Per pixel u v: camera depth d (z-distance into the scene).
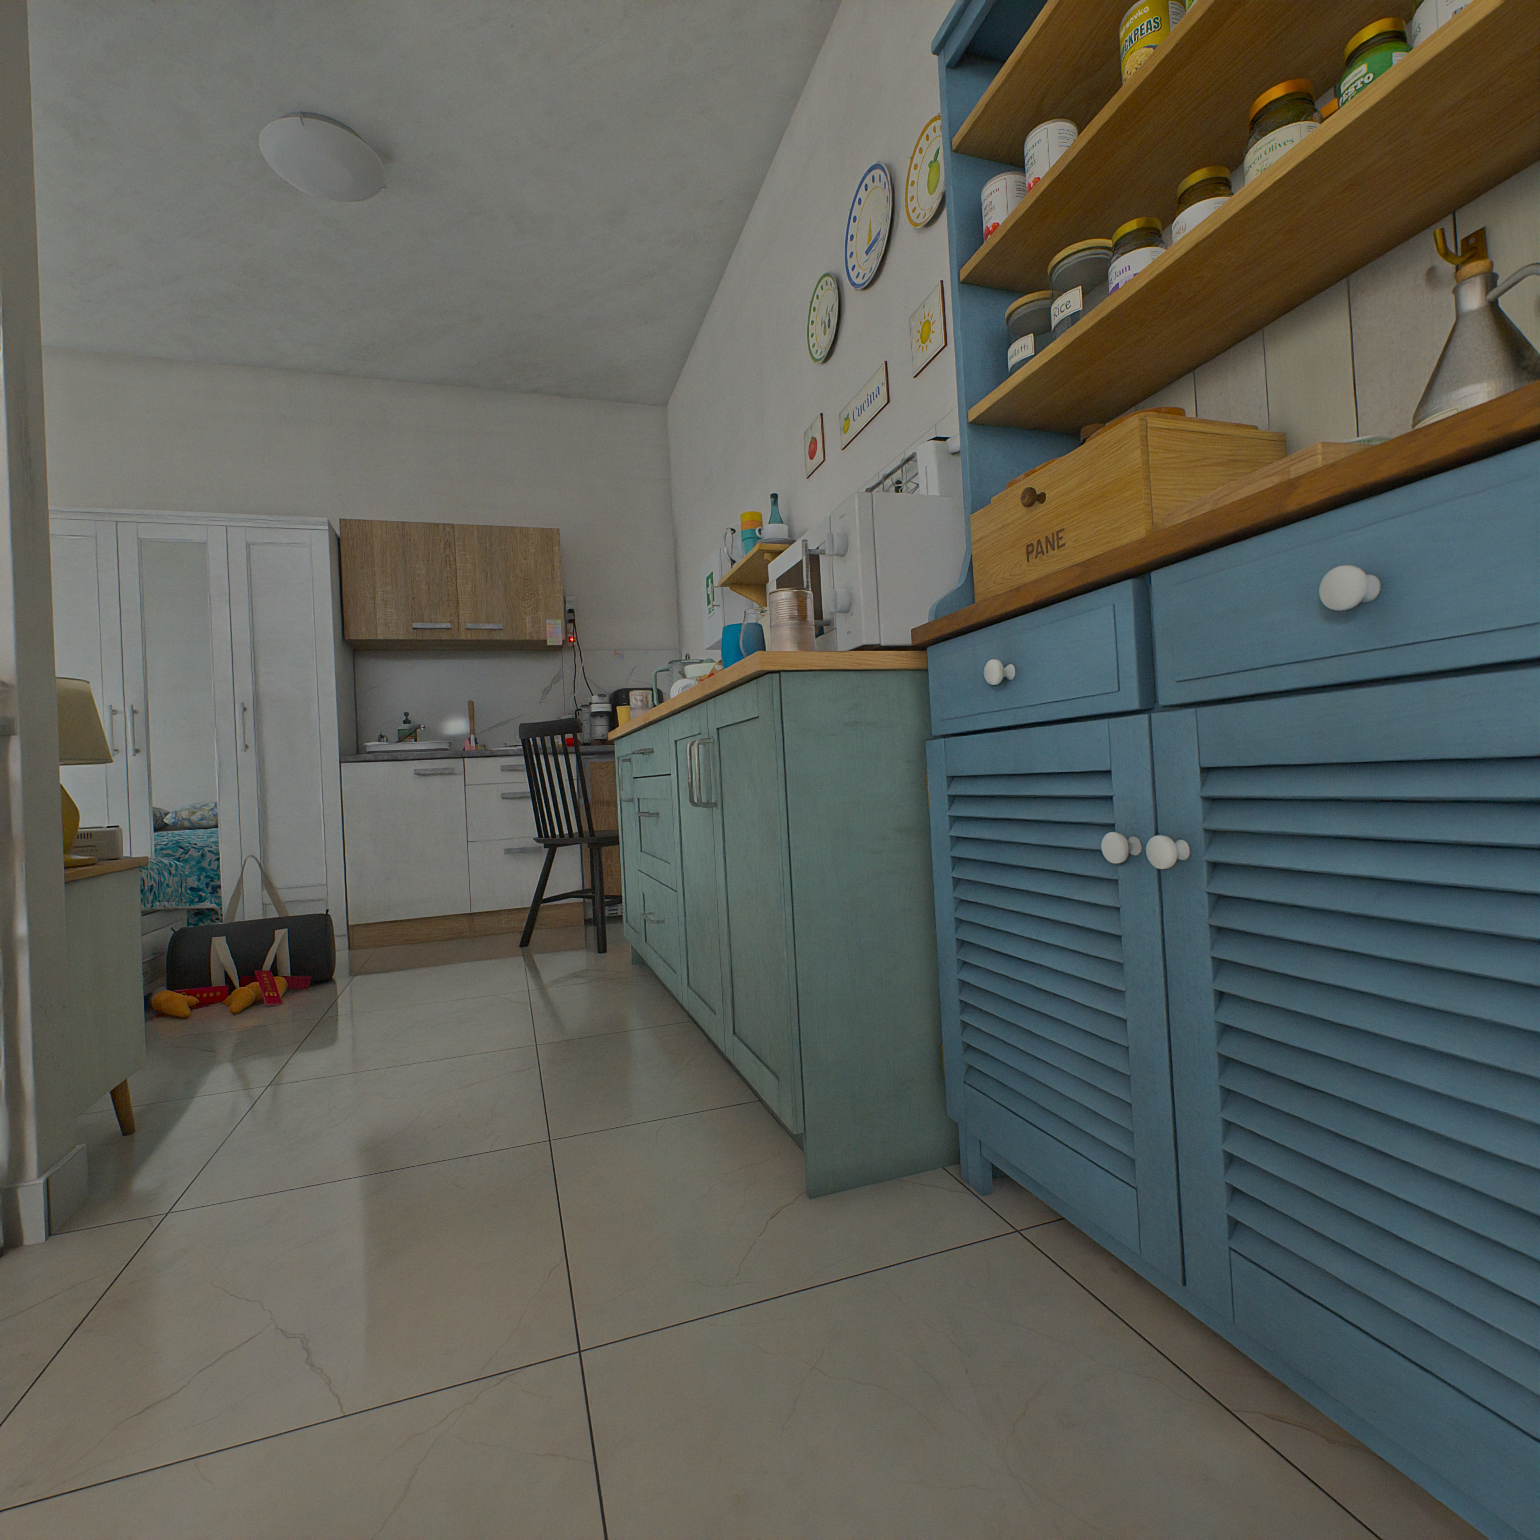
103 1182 1.437
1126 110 0.980
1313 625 0.666
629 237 3.170
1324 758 0.666
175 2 2.149
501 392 4.328
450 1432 0.831
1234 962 0.774
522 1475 0.774
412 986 2.789
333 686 3.548
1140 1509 0.704
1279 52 0.910
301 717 3.512
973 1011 1.205
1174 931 0.824
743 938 1.480
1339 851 0.666
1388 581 0.609
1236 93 0.964
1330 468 0.636
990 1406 0.826
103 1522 0.748
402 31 2.265
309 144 2.539
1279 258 0.914
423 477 4.190
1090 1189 0.964
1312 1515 0.690
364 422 4.108
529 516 4.355
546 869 3.410
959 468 1.561
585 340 3.884
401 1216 1.264
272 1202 1.331
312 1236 1.220
